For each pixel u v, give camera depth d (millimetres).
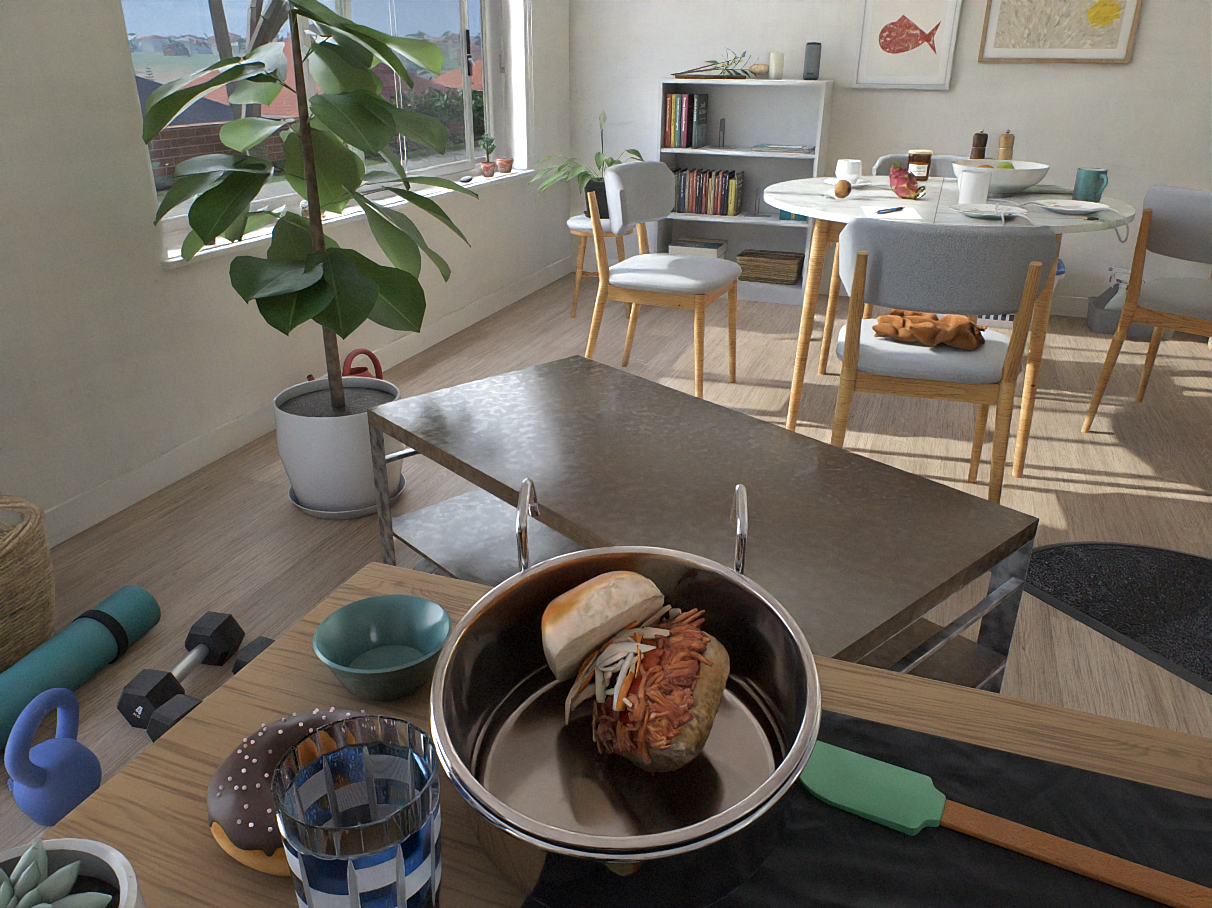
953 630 1437
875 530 1484
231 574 2186
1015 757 549
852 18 4317
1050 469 2791
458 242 4027
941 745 558
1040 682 1834
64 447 2303
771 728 525
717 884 428
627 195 3217
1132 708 1763
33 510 1839
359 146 1889
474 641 503
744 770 508
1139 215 4218
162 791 518
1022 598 2120
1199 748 559
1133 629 1999
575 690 511
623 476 1666
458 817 503
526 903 451
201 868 470
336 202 2246
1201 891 456
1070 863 470
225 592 2113
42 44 2093
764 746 520
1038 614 2059
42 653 1710
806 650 466
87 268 2290
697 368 3104
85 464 2370
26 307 2151
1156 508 2554
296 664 627
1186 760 549
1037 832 489
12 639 1782
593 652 510
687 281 3012
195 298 2639
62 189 2193
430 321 3901
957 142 4363
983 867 474
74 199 2227
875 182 3193
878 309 4558
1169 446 2967
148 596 1923
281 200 3140
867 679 618
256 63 2087
